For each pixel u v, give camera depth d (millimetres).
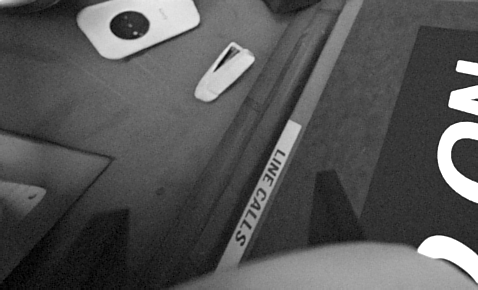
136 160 302
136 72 295
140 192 309
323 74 239
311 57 401
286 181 193
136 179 304
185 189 352
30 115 233
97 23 254
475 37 185
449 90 173
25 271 239
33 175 231
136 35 281
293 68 406
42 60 235
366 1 266
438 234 133
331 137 196
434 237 133
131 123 295
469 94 165
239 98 409
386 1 252
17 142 222
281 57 437
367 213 154
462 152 149
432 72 186
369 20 248
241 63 351
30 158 229
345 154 183
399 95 188
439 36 200
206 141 371
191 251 307
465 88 168
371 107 194
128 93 290
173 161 336
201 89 338
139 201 309
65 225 258
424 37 206
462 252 125
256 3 419
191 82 346
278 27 462
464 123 157
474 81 168
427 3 226
